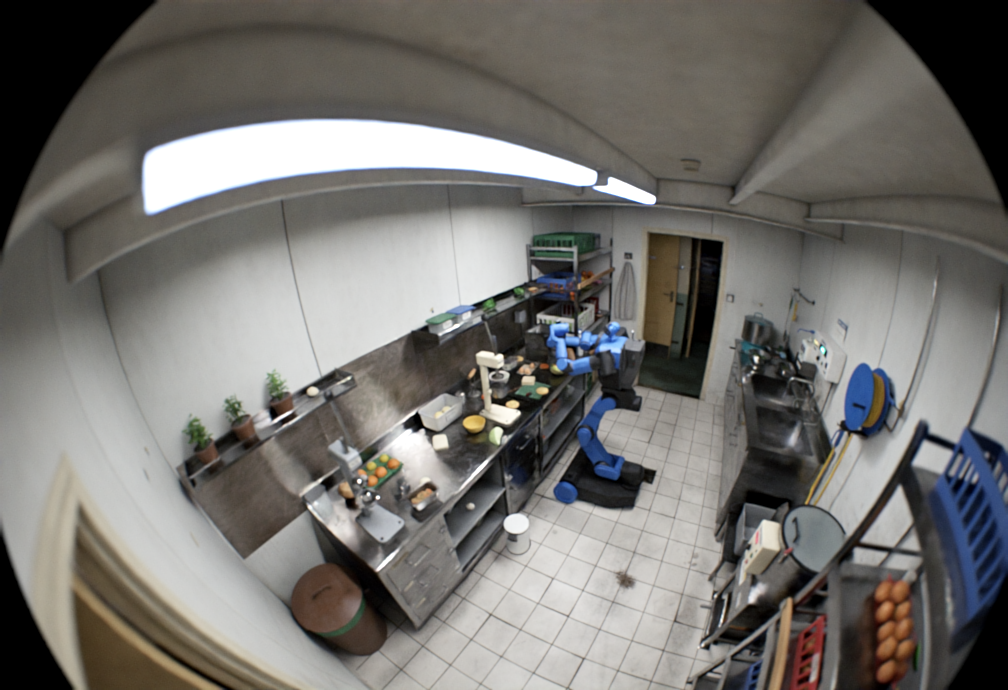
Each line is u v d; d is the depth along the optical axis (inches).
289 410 49.85
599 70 16.61
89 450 8.62
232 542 44.90
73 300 8.74
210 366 39.36
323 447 63.10
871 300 40.87
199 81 4.13
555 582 78.76
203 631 11.81
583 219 140.27
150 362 29.21
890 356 33.35
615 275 145.61
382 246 64.77
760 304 113.18
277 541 54.57
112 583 6.06
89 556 4.92
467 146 18.08
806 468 59.01
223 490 43.48
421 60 12.67
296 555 58.99
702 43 9.35
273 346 49.48
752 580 45.93
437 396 91.24
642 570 78.31
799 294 90.54
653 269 170.64
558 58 15.08
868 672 8.17
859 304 47.12
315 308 55.34
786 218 61.94
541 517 99.16
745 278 112.49
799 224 60.23
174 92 3.44
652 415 141.72
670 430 131.06
